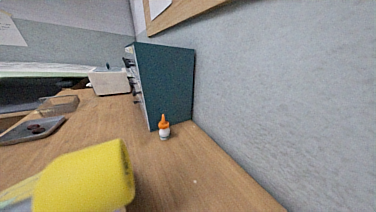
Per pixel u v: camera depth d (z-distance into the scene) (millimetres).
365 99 104
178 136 328
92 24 948
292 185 175
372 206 114
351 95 110
